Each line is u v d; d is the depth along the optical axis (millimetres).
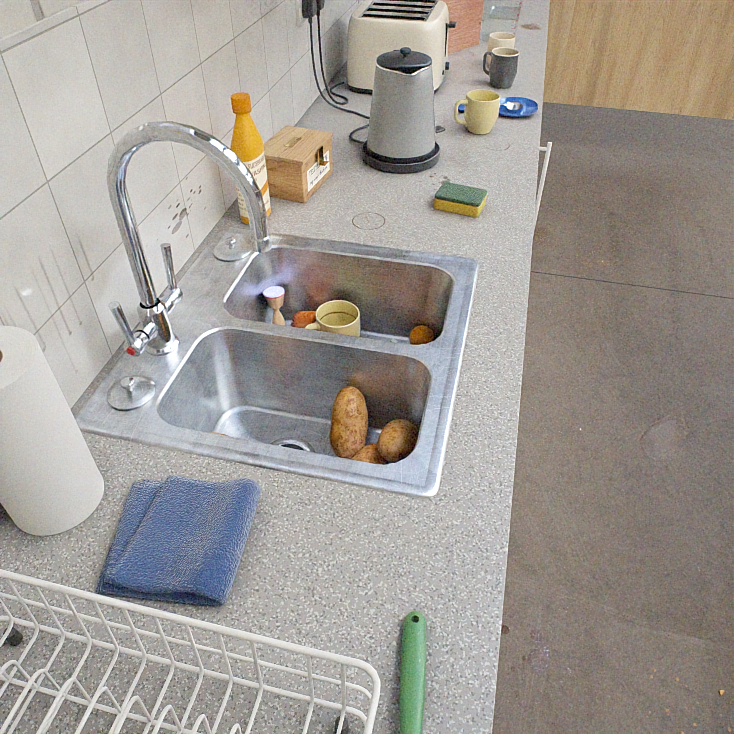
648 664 1493
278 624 652
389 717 586
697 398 2140
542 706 1428
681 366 2257
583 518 1795
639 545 1729
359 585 684
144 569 674
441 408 872
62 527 727
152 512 726
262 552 713
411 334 1194
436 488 773
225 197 1263
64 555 710
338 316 1220
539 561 1697
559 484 1882
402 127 1339
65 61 754
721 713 1410
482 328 1002
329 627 649
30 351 621
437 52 1671
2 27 664
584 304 2526
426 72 1293
